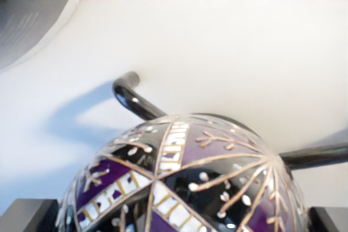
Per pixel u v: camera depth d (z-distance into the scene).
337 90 0.115
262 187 0.077
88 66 0.125
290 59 0.116
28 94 0.130
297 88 0.117
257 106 0.119
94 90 0.126
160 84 0.123
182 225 0.070
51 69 0.127
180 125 0.086
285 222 0.076
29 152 0.133
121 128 0.127
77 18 0.123
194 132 0.083
